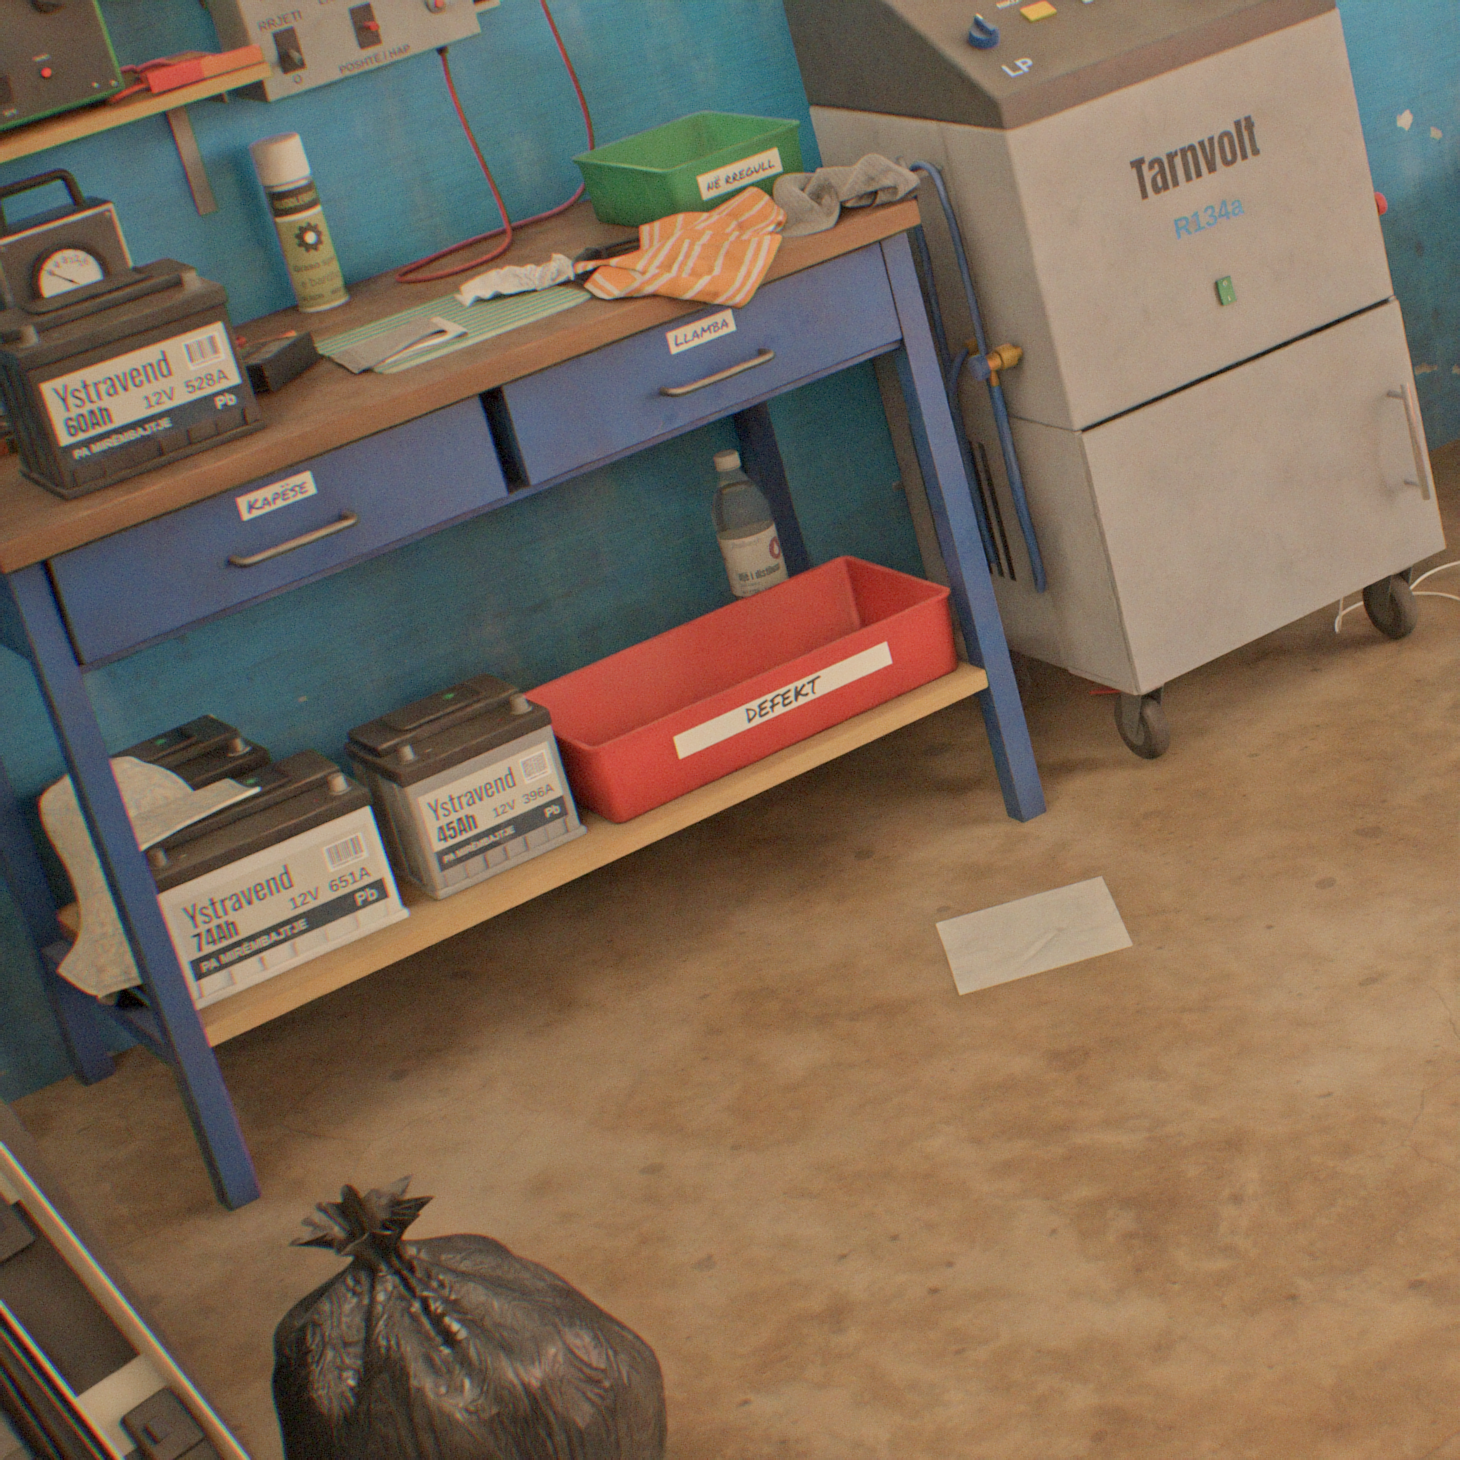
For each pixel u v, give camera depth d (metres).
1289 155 4.651
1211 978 4.158
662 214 4.466
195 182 4.465
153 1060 4.579
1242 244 4.633
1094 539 4.597
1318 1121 3.795
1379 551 4.849
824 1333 3.608
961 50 4.448
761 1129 4.047
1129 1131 3.862
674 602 4.974
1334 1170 3.693
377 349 4.200
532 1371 3.154
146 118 4.419
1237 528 4.701
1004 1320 3.559
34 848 4.448
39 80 4.095
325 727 4.706
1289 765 4.681
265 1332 3.856
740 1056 4.231
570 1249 3.883
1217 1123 3.837
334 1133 4.271
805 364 4.361
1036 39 4.479
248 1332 3.864
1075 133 4.452
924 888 4.565
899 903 4.539
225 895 4.122
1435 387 5.700
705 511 4.975
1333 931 4.204
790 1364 3.567
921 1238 3.744
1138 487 4.596
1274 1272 3.535
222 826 4.169
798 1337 3.612
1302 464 4.744
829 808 4.877
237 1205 4.139
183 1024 4.059
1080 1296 3.570
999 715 4.633
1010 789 4.681
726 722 4.429
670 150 4.676
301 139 4.539
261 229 4.530
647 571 4.940
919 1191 3.838
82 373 3.893
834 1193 3.873
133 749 4.445
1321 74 4.656
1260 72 4.599
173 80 4.163
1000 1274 3.642
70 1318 2.884
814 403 5.045
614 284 4.256
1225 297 4.624
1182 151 4.551
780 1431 3.458
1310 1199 3.649
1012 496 4.689
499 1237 3.942
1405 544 4.873
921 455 4.526
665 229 4.398
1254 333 4.671
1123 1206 3.716
